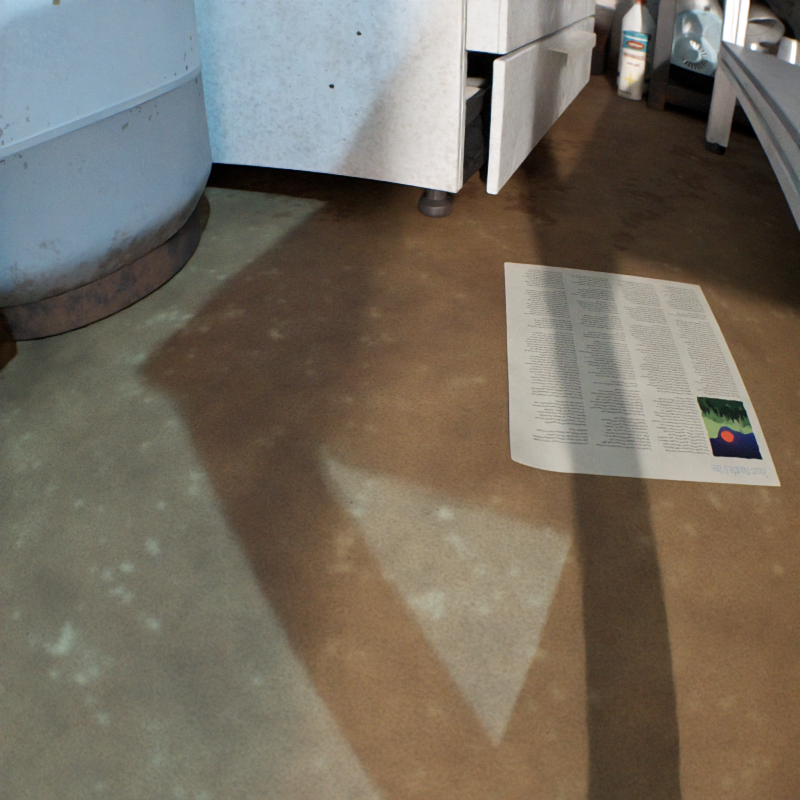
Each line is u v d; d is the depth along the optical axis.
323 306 0.557
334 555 0.368
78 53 0.366
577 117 1.041
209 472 0.415
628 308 0.557
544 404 0.461
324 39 0.552
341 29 0.537
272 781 0.265
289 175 0.797
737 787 0.244
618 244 0.653
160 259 0.575
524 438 0.433
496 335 0.524
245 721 0.289
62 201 0.435
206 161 0.575
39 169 0.405
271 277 0.597
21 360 0.514
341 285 0.583
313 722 0.290
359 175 0.654
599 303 0.562
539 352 0.506
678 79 1.130
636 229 0.685
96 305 0.539
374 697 0.301
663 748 0.269
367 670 0.313
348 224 0.678
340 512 0.391
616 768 0.264
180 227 0.591
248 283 0.590
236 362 0.501
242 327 0.536
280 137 0.657
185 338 0.527
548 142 0.911
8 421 0.453
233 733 0.283
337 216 0.694
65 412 0.460
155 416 0.456
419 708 0.297
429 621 0.335
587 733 0.281
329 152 0.648
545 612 0.337
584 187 0.773
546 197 0.741
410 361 0.499
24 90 0.355
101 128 0.421
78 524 0.379
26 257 0.449
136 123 0.447
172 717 0.287
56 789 0.245
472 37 0.499
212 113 0.666
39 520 0.380
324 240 0.651
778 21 0.960
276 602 0.343
